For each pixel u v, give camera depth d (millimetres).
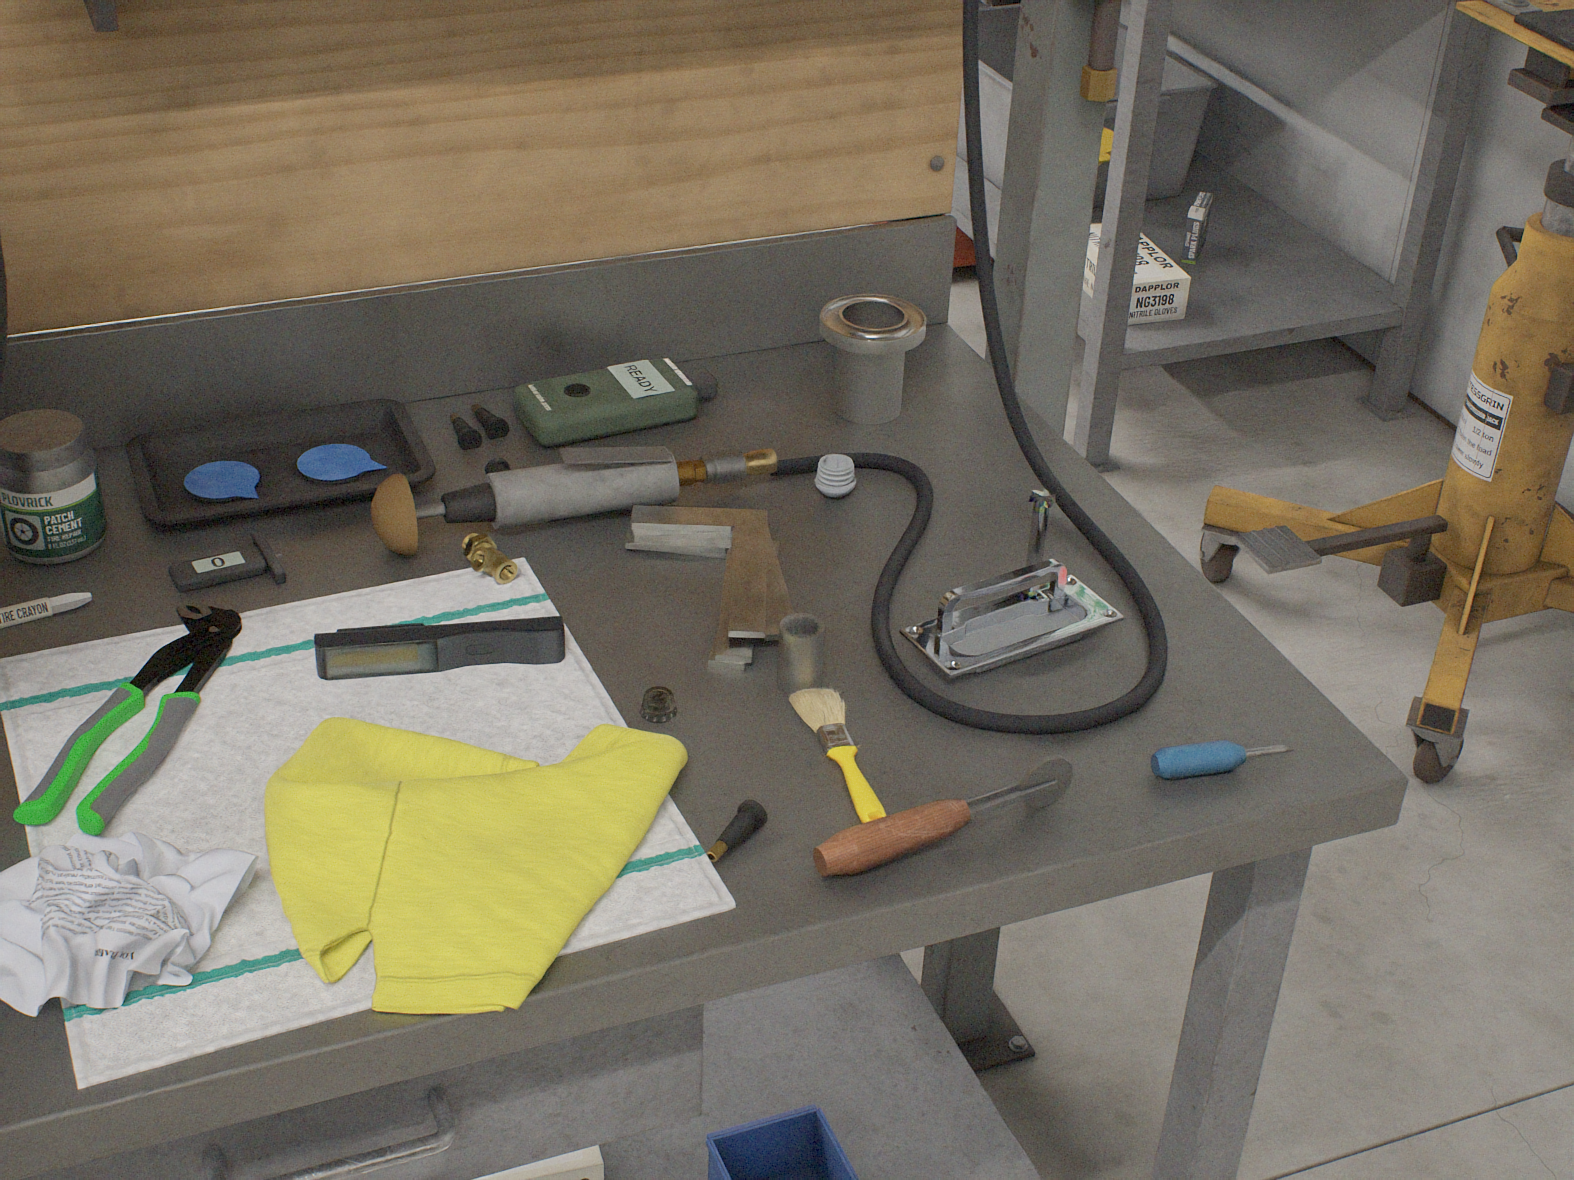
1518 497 2812
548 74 1618
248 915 1194
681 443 1672
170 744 1308
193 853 1221
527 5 1583
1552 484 2819
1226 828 1302
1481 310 3462
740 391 1749
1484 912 2558
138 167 1536
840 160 1757
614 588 1494
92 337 1579
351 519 1557
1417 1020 2398
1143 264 3452
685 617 1466
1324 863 2623
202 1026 1121
